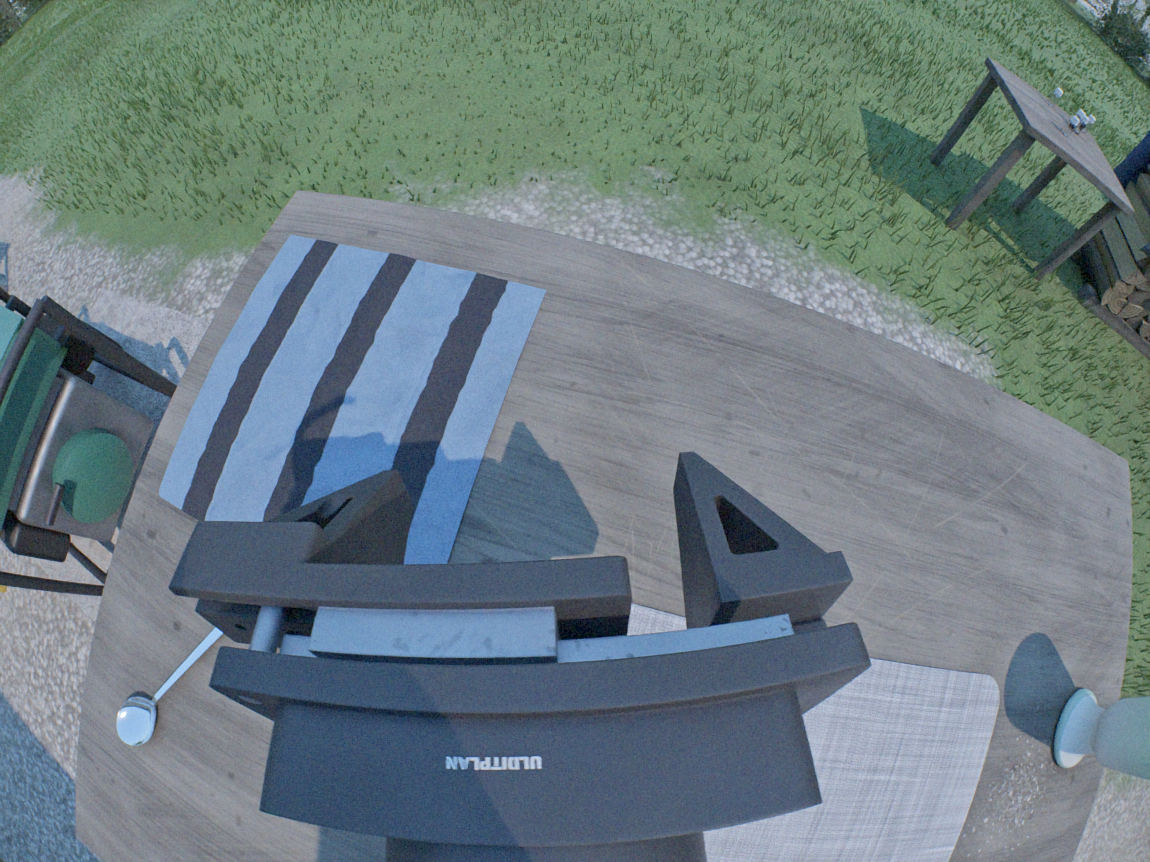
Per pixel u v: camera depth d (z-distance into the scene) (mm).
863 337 280
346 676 59
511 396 259
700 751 53
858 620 222
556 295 281
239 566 72
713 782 50
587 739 56
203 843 161
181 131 1391
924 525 240
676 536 237
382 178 1299
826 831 180
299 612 76
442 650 65
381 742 55
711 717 57
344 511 98
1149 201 855
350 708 57
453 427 250
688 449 252
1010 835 163
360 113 1393
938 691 204
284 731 54
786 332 278
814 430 258
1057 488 249
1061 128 877
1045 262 1242
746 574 96
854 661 57
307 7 1771
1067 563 230
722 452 252
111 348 644
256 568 71
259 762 186
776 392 265
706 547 102
